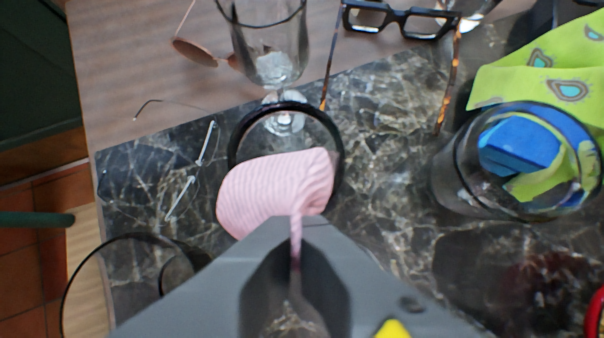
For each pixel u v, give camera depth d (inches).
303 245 3.57
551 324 10.06
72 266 22.17
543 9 12.51
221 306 2.25
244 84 13.21
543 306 10.22
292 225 4.13
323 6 14.29
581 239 10.79
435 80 12.82
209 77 13.37
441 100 12.55
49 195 42.66
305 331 10.23
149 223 11.47
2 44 23.44
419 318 2.14
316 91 12.87
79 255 22.38
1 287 39.31
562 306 10.20
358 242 11.01
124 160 12.25
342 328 2.70
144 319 2.10
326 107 12.63
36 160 39.49
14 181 42.63
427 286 10.50
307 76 13.22
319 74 13.23
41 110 31.69
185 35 14.07
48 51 24.92
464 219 11.12
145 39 14.07
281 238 3.51
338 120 12.44
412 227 11.10
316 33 13.86
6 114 30.50
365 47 13.55
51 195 42.65
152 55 13.81
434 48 13.28
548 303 10.24
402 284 2.57
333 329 2.96
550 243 10.78
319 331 10.21
